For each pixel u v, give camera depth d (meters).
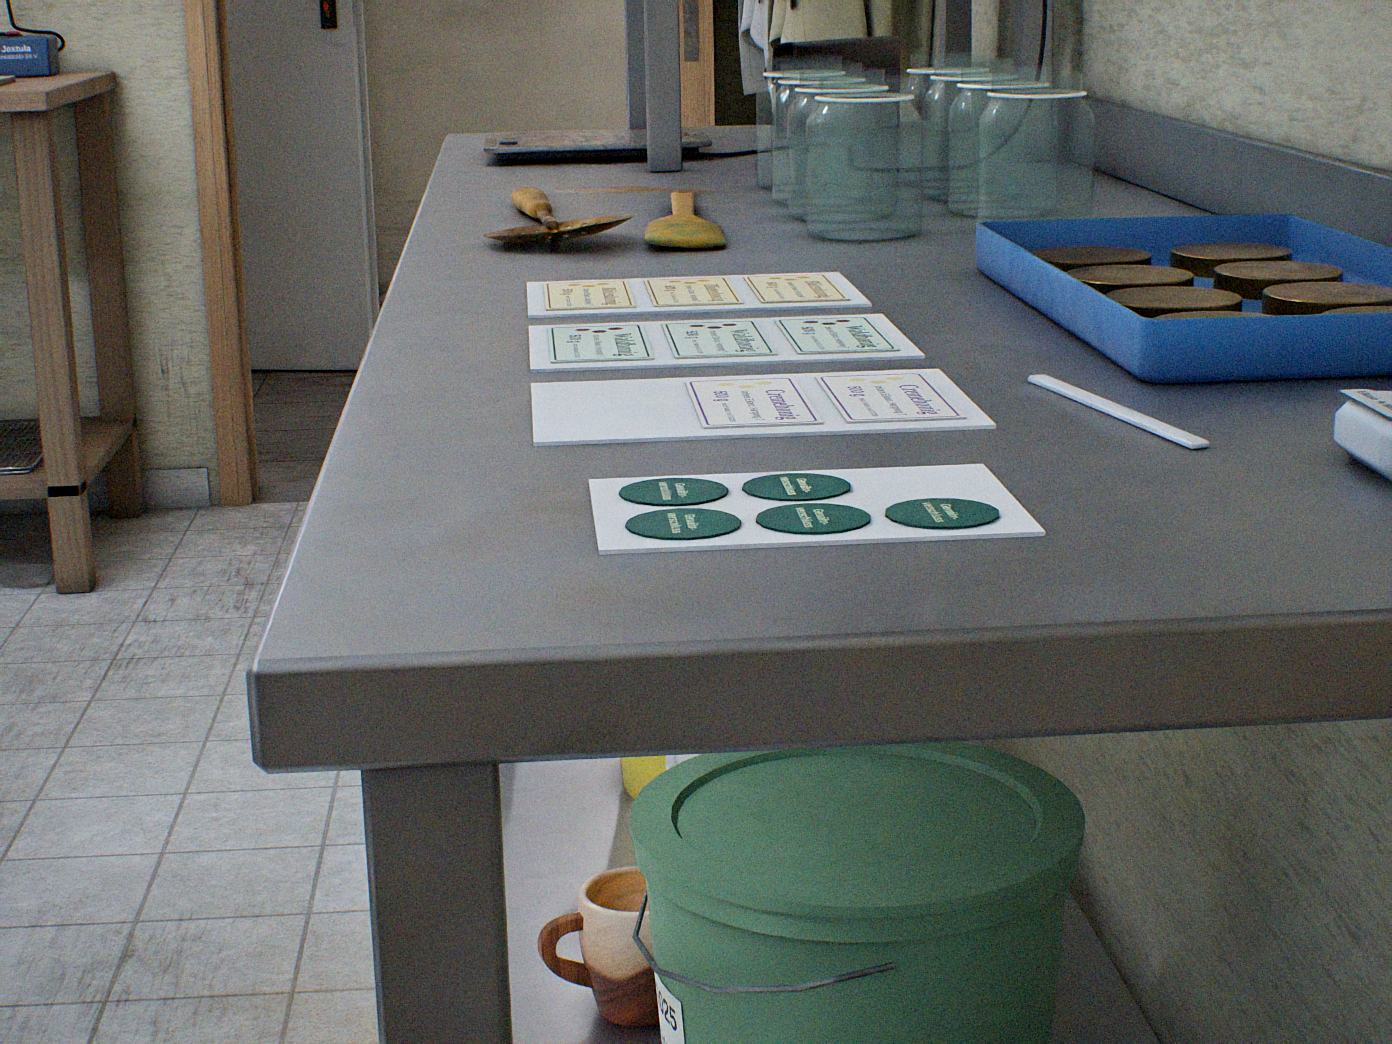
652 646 0.622
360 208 5.676
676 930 1.454
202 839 2.726
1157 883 1.841
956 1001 1.403
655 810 1.521
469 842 0.641
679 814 1.526
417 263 1.406
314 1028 2.236
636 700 0.623
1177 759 1.769
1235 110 1.557
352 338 5.770
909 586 0.672
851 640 0.626
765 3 2.982
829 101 1.452
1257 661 0.636
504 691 0.619
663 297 1.228
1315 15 1.390
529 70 5.903
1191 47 1.653
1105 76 1.900
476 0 5.844
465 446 0.877
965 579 0.678
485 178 1.937
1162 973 1.835
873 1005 1.391
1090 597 0.656
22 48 3.991
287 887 2.580
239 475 4.386
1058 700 0.634
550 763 2.409
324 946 2.423
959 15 2.293
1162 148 1.693
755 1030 1.421
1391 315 0.968
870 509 0.759
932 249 1.419
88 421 4.271
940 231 1.508
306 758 0.619
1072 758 2.124
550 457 0.854
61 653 3.477
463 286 1.303
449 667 0.616
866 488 0.788
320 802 2.840
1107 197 1.694
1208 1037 1.710
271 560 3.993
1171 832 1.794
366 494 0.802
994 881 1.393
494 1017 0.656
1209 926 1.698
